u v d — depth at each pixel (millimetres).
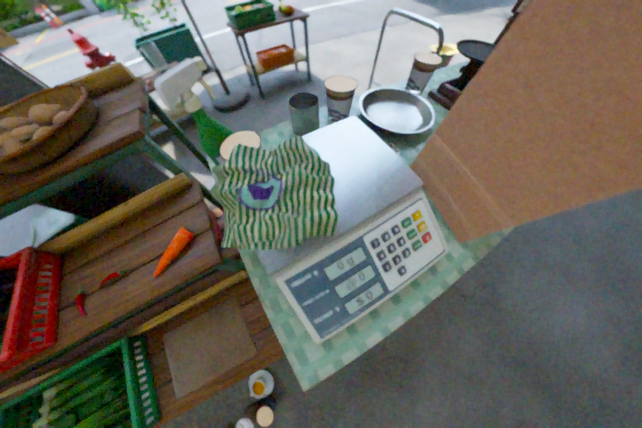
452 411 732
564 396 718
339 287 242
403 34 2503
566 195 158
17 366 311
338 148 302
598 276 941
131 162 776
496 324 876
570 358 781
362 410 756
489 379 774
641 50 97
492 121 202
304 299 234
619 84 109
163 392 439
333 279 241
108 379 407
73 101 373
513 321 876
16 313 293
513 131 185
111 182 653
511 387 752
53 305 354
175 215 467
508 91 175
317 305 237
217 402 782
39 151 272
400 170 279
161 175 989
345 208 254
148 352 481
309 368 251
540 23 134
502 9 3161
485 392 753
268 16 1267
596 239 1042
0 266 342
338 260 244
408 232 263
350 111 491
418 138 440
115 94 401
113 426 385
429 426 714
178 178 458
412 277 266
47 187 311
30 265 344
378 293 253
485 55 381
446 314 917
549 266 987
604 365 755
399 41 2381
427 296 286
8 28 4321
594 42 112
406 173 277
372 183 270
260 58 1553
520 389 746
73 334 338
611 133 120
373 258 254
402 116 475
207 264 402
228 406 775
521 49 152
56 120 310
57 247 400
